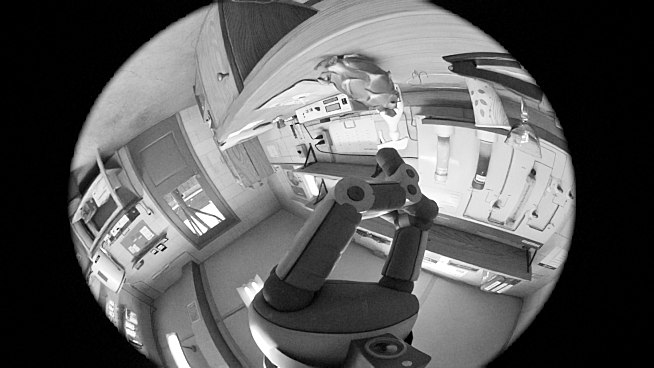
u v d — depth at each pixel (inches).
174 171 45.65
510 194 8.10
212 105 16.31
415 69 4.79
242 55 6.35
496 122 3.21
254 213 84.37
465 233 19.93
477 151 10.11
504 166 7.68
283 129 40.78
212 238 67.17
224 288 46.91
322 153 37.04
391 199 1.99
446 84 6.72
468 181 13.21
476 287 20.44
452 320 16.53
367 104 6.22
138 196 30.91
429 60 2.93
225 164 64.39
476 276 20.47
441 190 17.40
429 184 18.48
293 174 63.17
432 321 19.95
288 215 89.08
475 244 16.74
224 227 72.22
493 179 9.84
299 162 47.24
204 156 54.98
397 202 2.05
